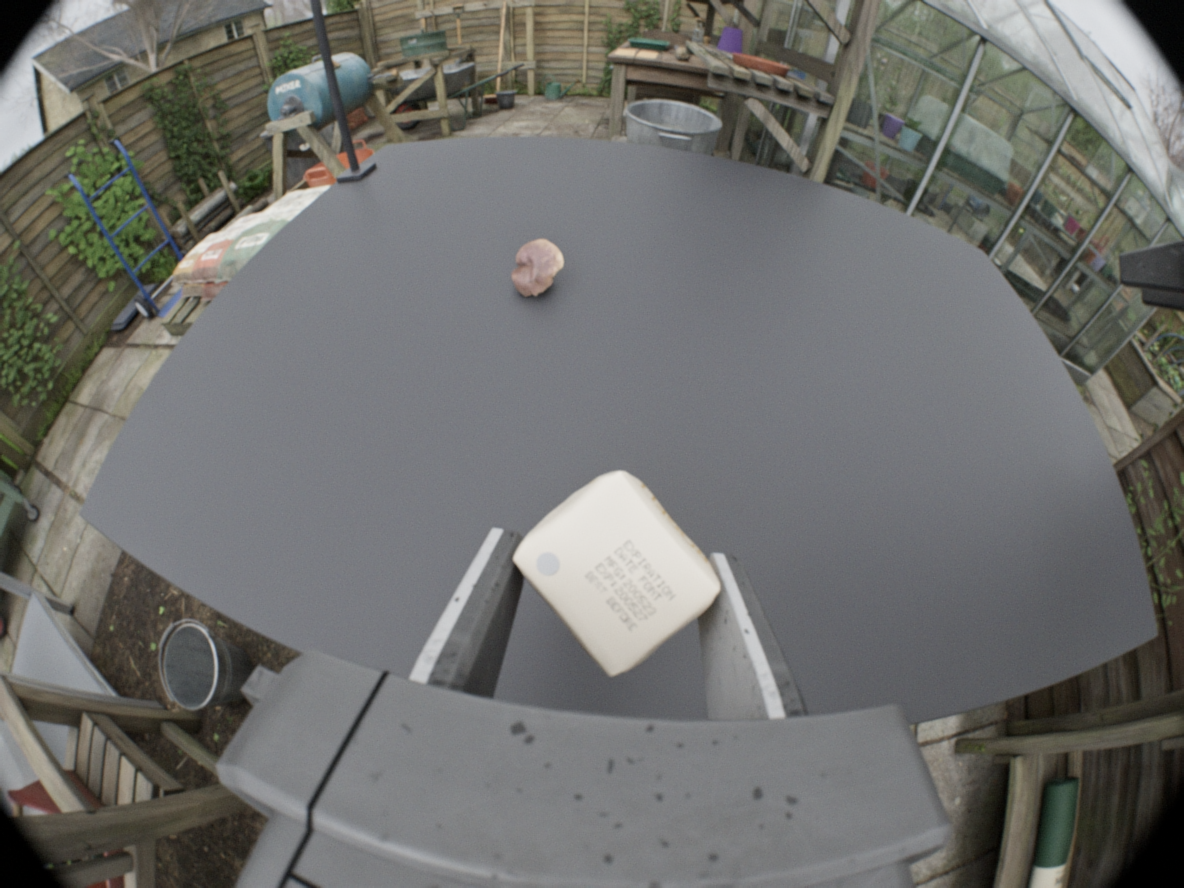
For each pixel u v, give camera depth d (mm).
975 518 270
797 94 585
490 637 77
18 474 946
